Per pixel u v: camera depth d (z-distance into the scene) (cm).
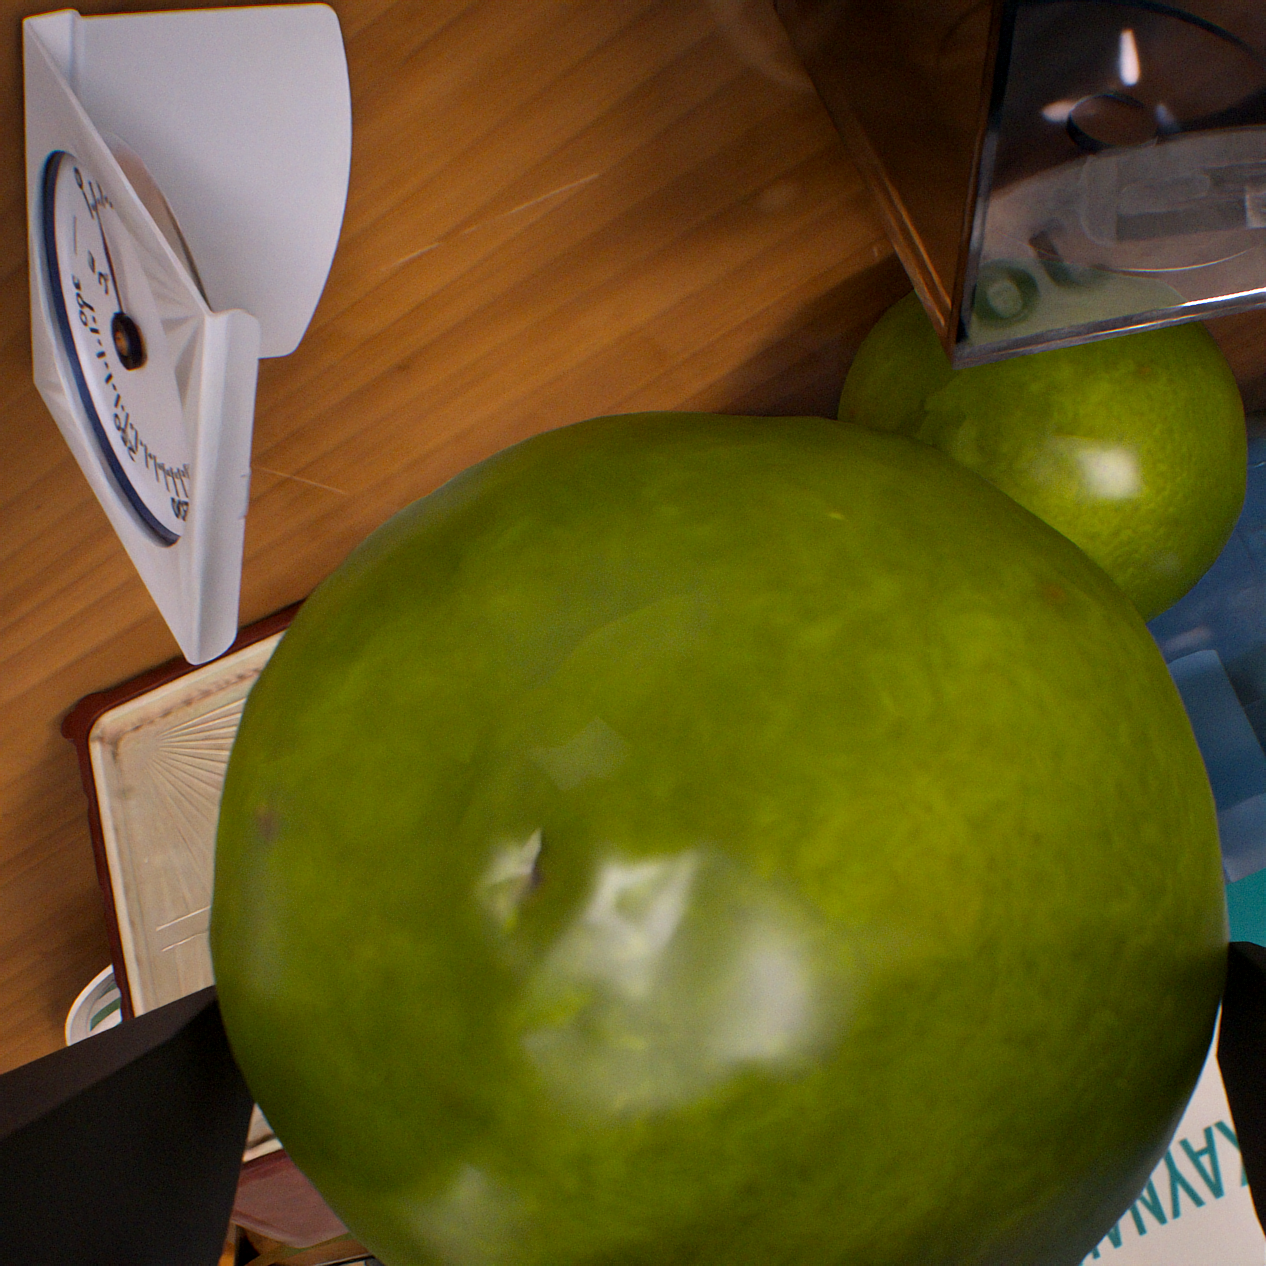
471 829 10.8
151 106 26.0
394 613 11.7
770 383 35.7
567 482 11.7
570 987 10.7
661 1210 11.0
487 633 11.2
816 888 10.5
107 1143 11.7
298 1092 11.8
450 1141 11.2
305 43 25.9
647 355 34.1
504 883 10.7
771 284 33.3
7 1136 10.5
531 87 27.9
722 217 31.5
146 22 24.7
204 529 25.5
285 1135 12.5
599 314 32.8
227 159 27.3
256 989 11.8
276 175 27.9
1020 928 10.9
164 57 25.3
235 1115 14.0
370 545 12.7
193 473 24.7
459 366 33.0
